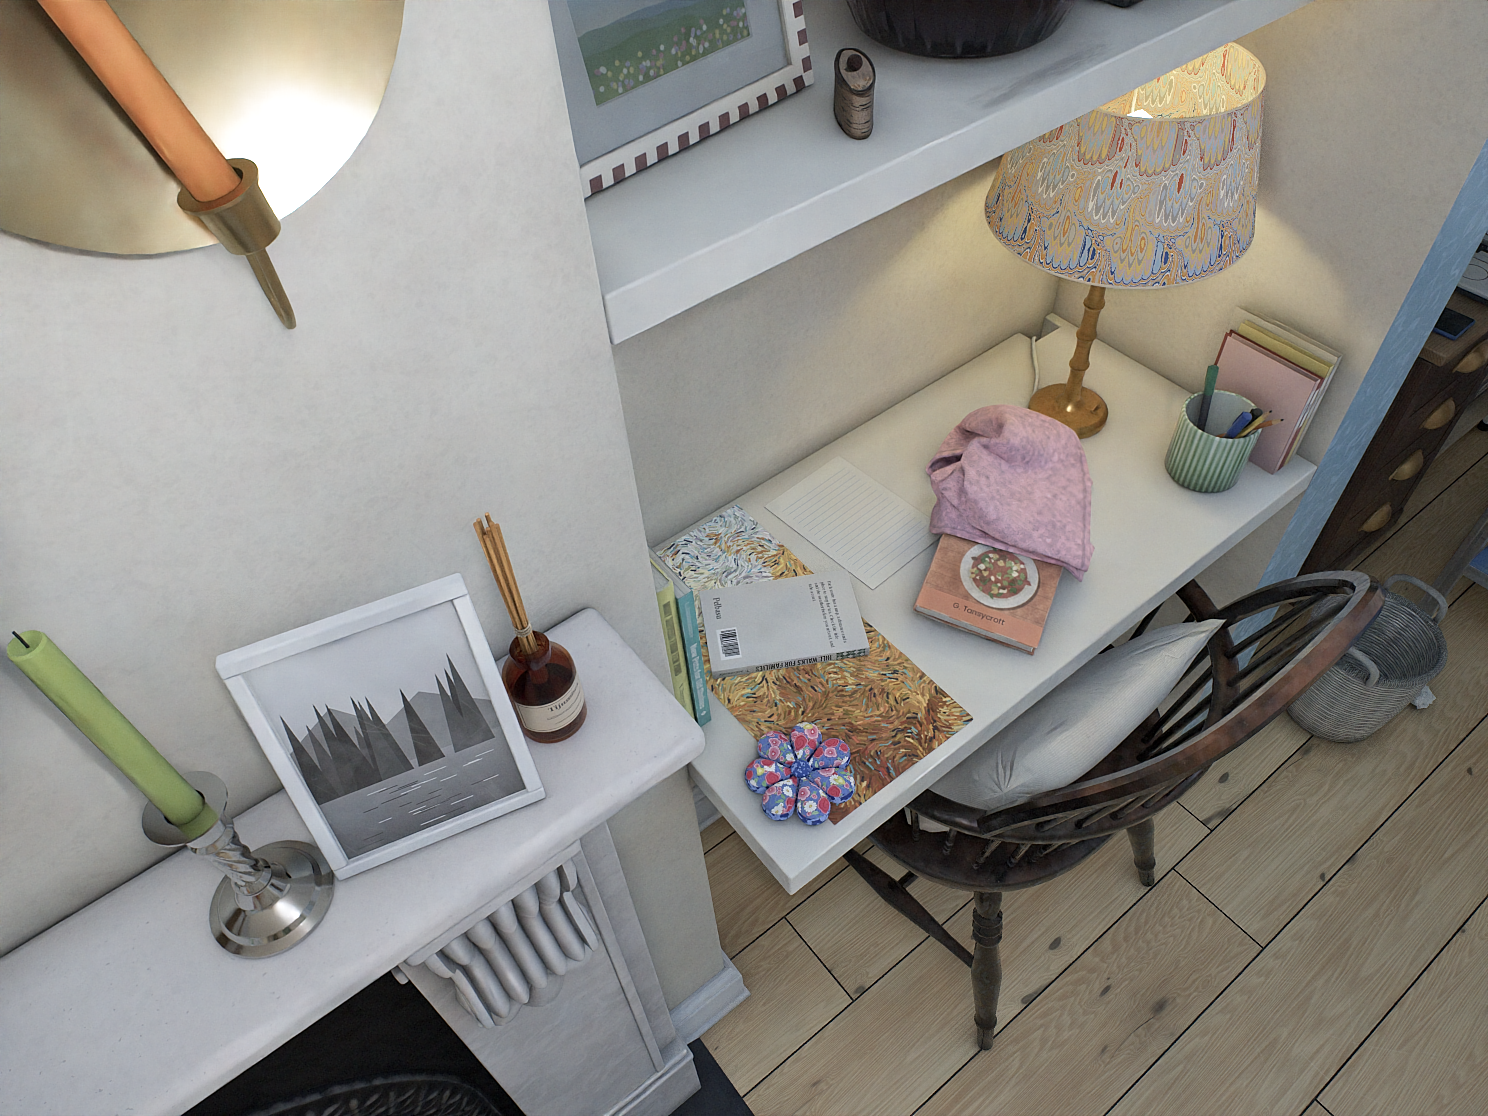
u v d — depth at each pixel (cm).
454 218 60.8
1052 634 128.3
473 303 65.0
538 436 75.1
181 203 45.1
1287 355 136.0
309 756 68.3
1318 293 132.4
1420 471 227.0
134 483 58.1
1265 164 129.6
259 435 61.2
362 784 70.9
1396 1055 167.7
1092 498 143.1
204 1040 67.1
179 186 48.3
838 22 99.7
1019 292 161.5
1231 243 119.0
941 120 85.8
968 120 85.6
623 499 85.0
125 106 41.2
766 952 183.7
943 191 135.3
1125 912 185.4
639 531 88.8
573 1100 136.7
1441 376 186.5
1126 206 114.1
